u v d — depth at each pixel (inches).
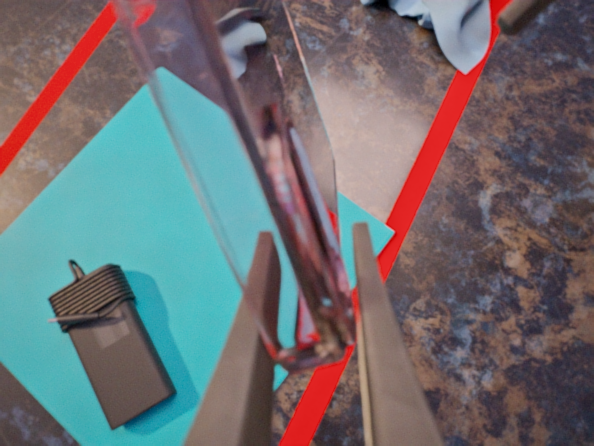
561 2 21.40
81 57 21.94
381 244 18.33
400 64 20.87
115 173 19.88
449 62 20.77
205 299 18.07
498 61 20.65
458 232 18.46
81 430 16.89
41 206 19.62
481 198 18.82
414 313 17.63
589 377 16.61
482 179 19.05
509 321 17.34
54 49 22.18
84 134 20.70
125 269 18.60
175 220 19.10
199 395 17.03
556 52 20.63
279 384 17.14
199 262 18.52
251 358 2.58
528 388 16.62
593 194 18.61
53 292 18.48
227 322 17.76
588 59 20.44
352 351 17.34
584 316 17.24
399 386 2.30
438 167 19.31
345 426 16.59
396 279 18.04
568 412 16.31
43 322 18.15
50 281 18.62
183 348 17.56
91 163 20.09
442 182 19.11
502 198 18.77
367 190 19.19
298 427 16.66
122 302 17.18
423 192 19.02
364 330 2.68
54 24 22.63
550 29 21.00
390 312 2.76
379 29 21.49
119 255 18.79
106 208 19.43
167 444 16.60
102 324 16.96
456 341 17.24
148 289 18.31
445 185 19.07
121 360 16.62
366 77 20.77
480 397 16.63
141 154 20.08
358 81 20.73
